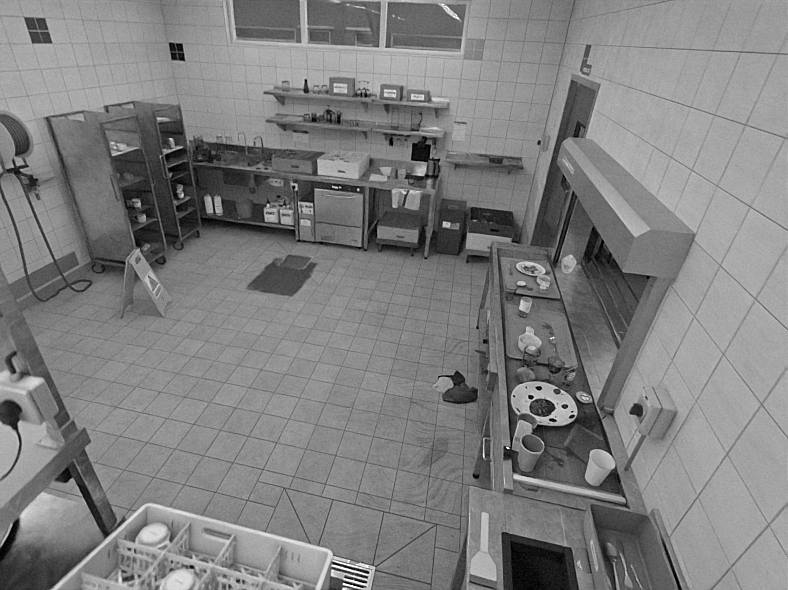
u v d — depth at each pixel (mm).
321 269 4762
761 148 1217
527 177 5020
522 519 1511
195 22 4979
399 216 5359
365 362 3444
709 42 1577
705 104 1544
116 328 3688
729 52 1442
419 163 5188
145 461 2582
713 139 1461
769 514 1008
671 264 1548
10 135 3162
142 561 985
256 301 4146
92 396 3010
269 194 5867
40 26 3646
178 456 2621
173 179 4676
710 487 1224
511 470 1654
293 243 5309
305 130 5321
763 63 1261
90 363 3298
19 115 3581
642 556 1411
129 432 2759
